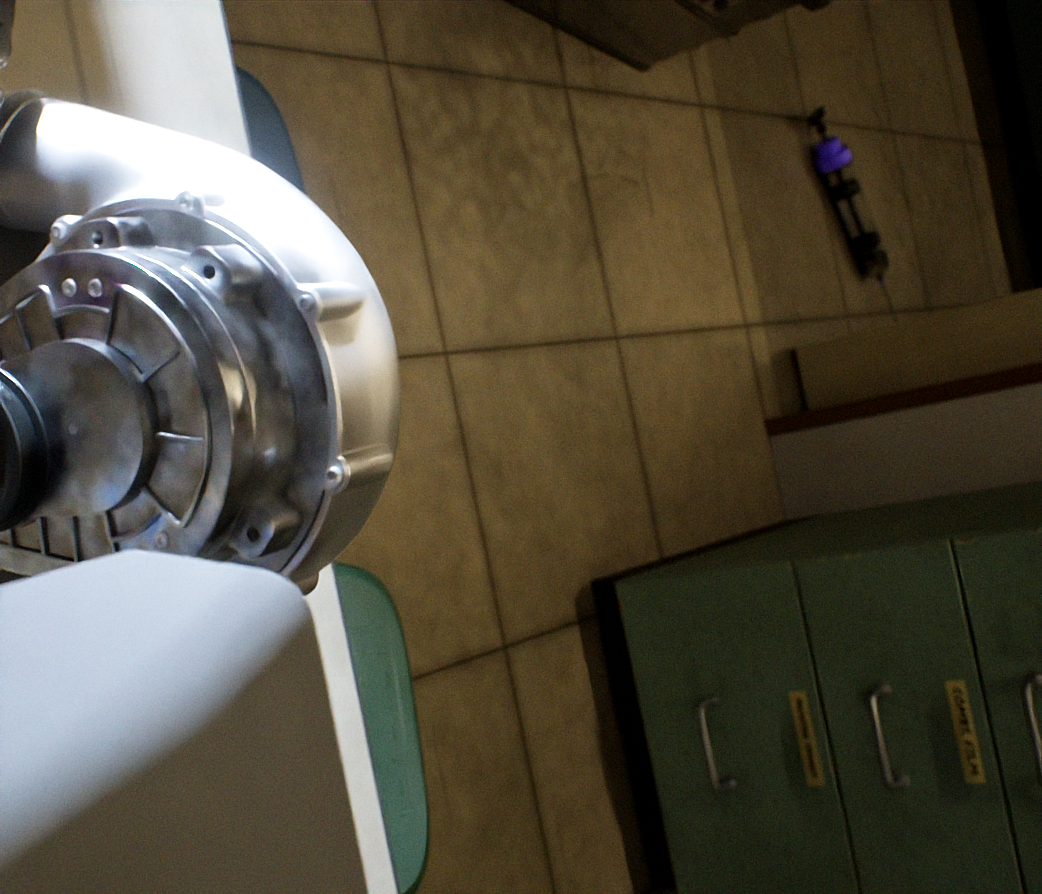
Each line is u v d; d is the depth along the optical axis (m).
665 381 2.307
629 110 2.363
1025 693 1.569
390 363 0.530
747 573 1.821
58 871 0.068
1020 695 1.612
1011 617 1.609
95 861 0.071
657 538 2.216
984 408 2.275
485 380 1.970
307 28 1.822
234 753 0.088
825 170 2.810
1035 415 2.225
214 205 0.518
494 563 1.920
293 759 0.099
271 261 0.504
